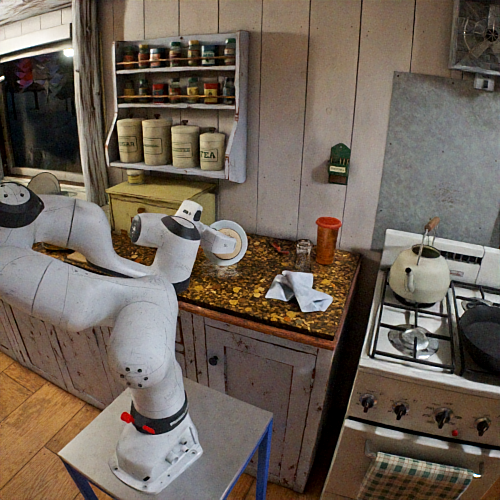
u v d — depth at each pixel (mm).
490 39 918
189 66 1314
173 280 860
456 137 1130
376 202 1333
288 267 1318
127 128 1455
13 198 565
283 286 1184
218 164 1396
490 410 787
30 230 613
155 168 1454
